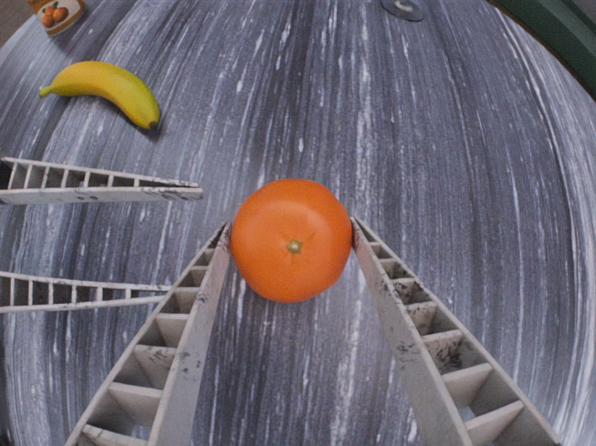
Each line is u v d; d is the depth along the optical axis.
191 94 0.234
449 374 0.054
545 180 0.244
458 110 0.253
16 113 0.220
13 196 0.101
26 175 0.112
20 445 0.127
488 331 0.200
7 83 0.232
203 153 0.220
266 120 0.231
